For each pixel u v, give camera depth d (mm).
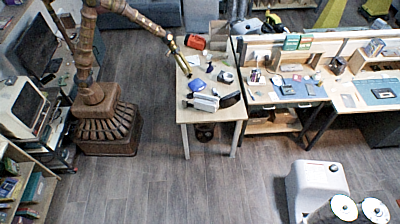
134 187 2233
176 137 2570
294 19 3987
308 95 1893
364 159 2396
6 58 2089
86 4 1373
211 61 2068
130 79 3126
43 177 2205
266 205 2124
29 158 1888
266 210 2098
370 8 3858
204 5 2685
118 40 3655
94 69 3062
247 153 2445
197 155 2435
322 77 2062
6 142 1666
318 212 1595
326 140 2535
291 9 4186
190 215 2076
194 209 2107
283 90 1896
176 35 3727
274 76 1963
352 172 2311
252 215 2073
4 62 2064
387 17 3873
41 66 2308
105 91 2086
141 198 2170
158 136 2579
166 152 2458
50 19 2788
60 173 2324
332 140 2535
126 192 2204
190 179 2278
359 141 2525
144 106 2841
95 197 2178
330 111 2776
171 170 2336
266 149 2473
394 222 2031
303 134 2359
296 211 1907
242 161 2390
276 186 2230
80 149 2486
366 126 2502
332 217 1433
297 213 1900
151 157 2424
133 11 1505
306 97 1880
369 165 2355
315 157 2413
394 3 4018
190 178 2284
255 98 1878
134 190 2216
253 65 2126
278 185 2236
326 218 1503
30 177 2039
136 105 2467
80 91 1876
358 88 1976
